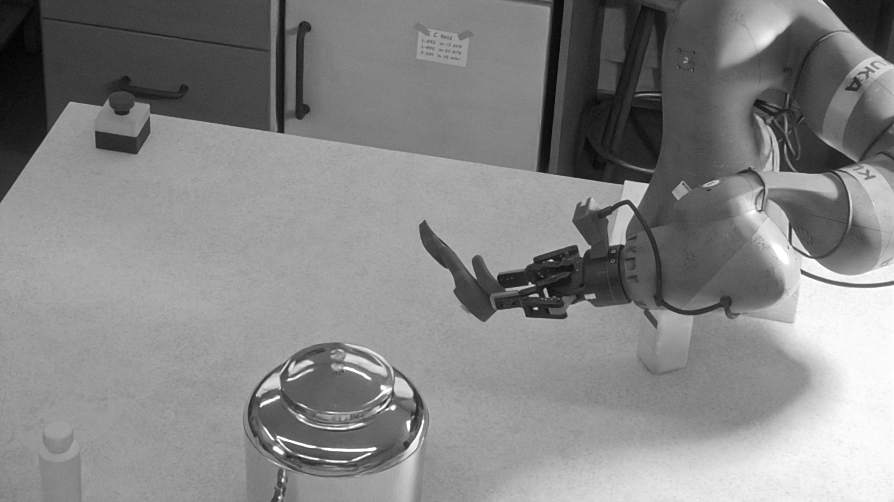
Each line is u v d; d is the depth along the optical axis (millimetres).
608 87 5263
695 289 2621
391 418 2565
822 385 2991
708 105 2973
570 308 3108
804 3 2971
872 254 2676
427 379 2958
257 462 2572
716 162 3042
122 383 2917
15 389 2895
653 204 3150
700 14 2947
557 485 2792
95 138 3381
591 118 4834
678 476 2818
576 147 4928
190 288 3101
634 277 2653
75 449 2618
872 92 2840
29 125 5056
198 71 4588
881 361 3043
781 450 2872
